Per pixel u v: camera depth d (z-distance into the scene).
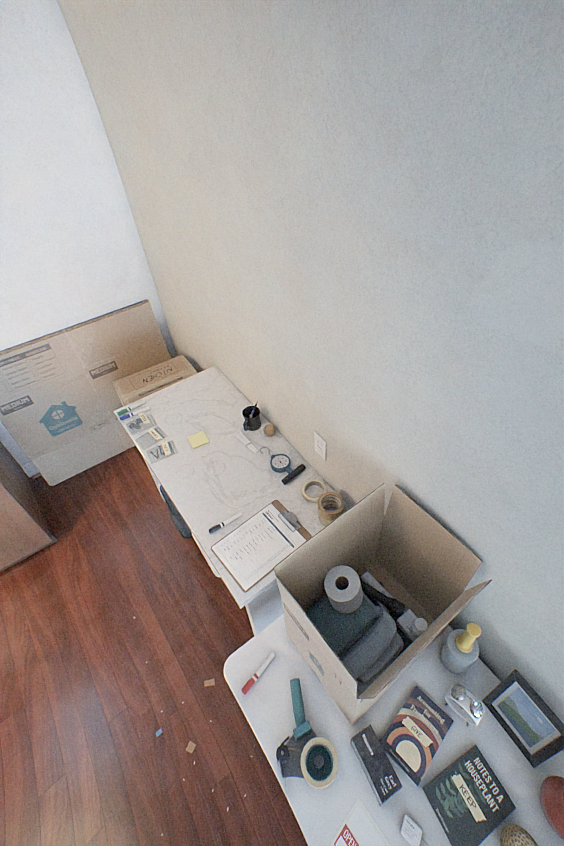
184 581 2.460
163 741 2.009
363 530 1.456
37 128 1.997
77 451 2.873
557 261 0.723
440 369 1.038
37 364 2.489
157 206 2.035
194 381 2.357
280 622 1.588
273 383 1.895
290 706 1.427
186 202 1.761
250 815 1.856
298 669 1.492
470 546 1.275
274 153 1.177
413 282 0.984
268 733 1.385
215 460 2.010
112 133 2.064
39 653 2.257
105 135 2.136
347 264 1.137
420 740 1.351
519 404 0.906
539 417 0.883
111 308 2.605
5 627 2.344
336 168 1.020
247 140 1.248
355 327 1.230
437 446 1.180
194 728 2.033
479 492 1.132
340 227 1.096
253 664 1.505
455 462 1.152
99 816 1.887
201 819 1.858
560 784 1.235
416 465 1.301
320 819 1.269
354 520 1.382
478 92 0.711
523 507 1.034
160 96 1.540
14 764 2.007
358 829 1.257
